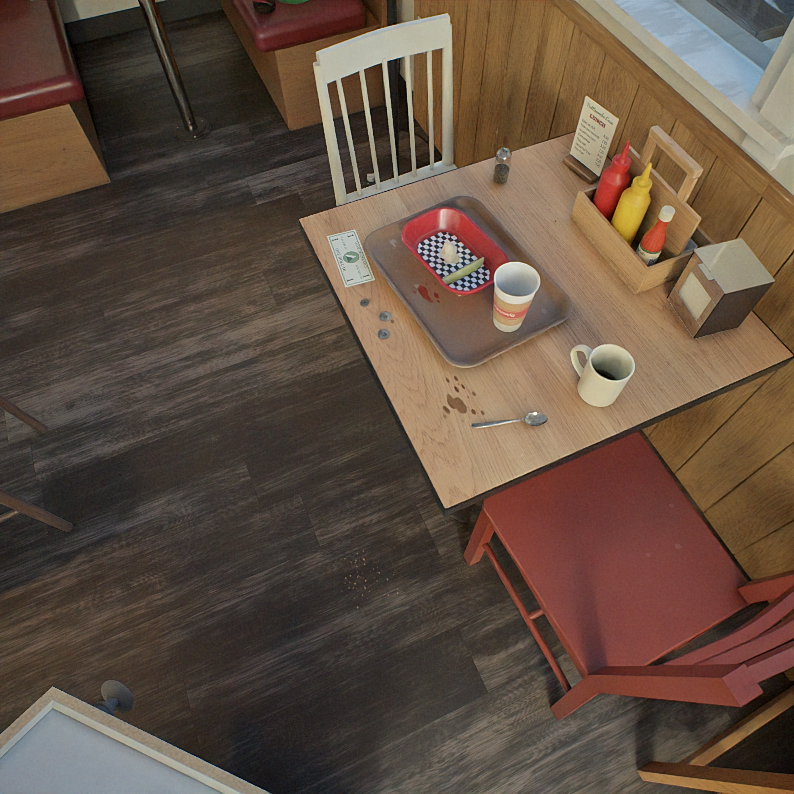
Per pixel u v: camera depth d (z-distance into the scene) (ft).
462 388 3.724
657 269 3.911
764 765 4.798
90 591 5.532
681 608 3.981
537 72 5.739
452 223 4.327
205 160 8.520
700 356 3.826
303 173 8.363
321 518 5.861
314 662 5.211
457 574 5.577
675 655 5.211
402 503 5.930
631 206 3.886
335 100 8.726
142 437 6.324
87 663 5.225
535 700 5.047
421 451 3.511
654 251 3.907
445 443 3.536
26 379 6.701
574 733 4.923
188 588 5.537
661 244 3.865
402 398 3.692
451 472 3.443
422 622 5.368
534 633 4.676
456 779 4.771
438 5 7.057
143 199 8.133
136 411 6.482
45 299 7.275
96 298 7.275
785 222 3.870
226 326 7.044
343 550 5.701
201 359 6.813
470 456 3.492
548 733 4.924
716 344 3.871
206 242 7.722
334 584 5.543
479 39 6.486
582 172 4.636
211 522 5.851
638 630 3.915
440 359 3.834
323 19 7.684
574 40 5.101
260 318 7.098
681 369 3.778
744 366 3.785
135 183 8.294
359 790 4.741
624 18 4.373
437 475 3.435
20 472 6.137
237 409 6.482
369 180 8.070
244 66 9.654
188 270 7.486
